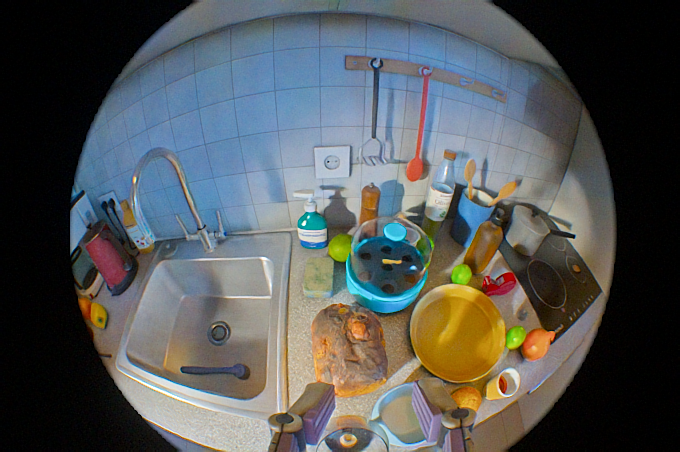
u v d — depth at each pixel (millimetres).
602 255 376
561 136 462
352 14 279
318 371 279
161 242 590
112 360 223
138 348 320
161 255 539
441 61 357
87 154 291
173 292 572
